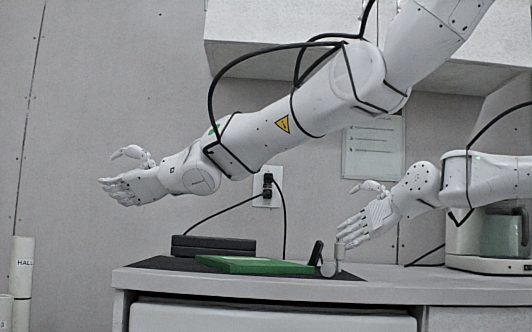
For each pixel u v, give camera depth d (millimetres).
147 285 823
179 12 1545
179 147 1484
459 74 1334
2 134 1477
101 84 1506
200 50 1528
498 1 1255
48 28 1529
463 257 1214
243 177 842
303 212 1464
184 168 845
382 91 626
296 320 840
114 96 1502
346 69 642
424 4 566
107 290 1419
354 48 637
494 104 1526
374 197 1475
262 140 763
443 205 953
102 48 1523
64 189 1458
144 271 847
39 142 1476
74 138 1480
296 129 718
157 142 1484
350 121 688
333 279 908
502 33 1241
